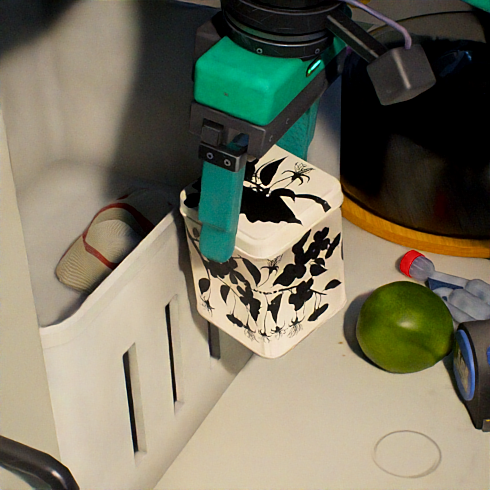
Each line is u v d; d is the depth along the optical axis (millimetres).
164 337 811
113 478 791
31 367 586
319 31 652
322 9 639
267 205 727
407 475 860
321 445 887
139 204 1073
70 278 1040
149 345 793
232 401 929
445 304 935
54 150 1212
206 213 697
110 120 1166
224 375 926
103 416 757
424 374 948
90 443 751
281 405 924
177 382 862
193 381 874
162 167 1169
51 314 1013
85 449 749
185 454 884
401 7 1516
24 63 1135
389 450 881
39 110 1176
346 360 965
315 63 680
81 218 1131
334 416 912
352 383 942
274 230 710
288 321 760
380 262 1072
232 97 646
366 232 1111
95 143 1191
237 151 666
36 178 1192
